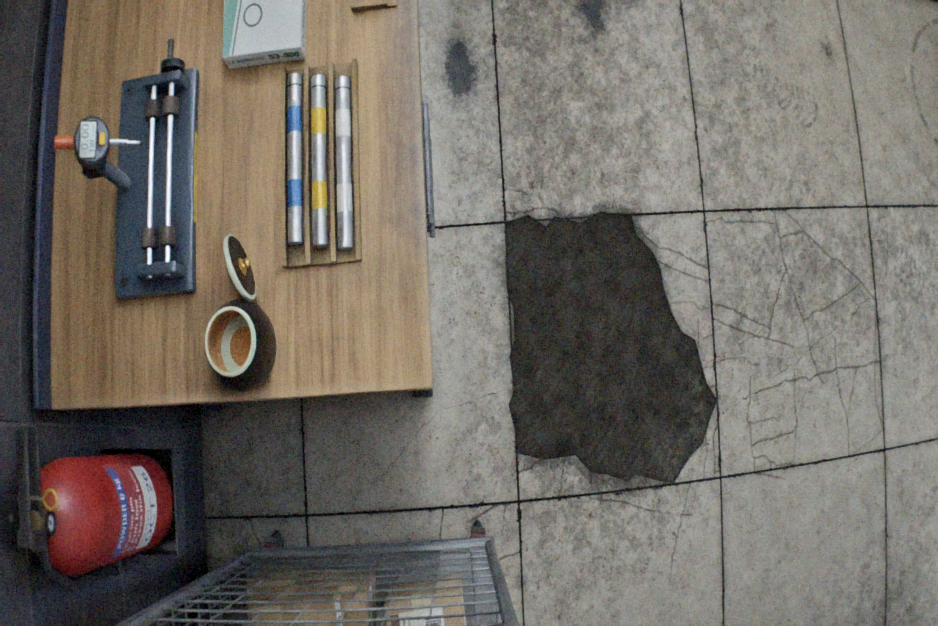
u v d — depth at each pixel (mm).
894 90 2158
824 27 2173
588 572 2035
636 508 2050
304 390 1177
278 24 1180
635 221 2116
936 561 2030
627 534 2044
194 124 1192
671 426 2072
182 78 1166
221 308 1105
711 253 2109
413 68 1220
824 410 2072
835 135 2142
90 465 1116
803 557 2036
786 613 2022
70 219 1199
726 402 2074
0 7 1022
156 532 1324
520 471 2058
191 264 1171
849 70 2162
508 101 2143
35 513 969
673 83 2151
